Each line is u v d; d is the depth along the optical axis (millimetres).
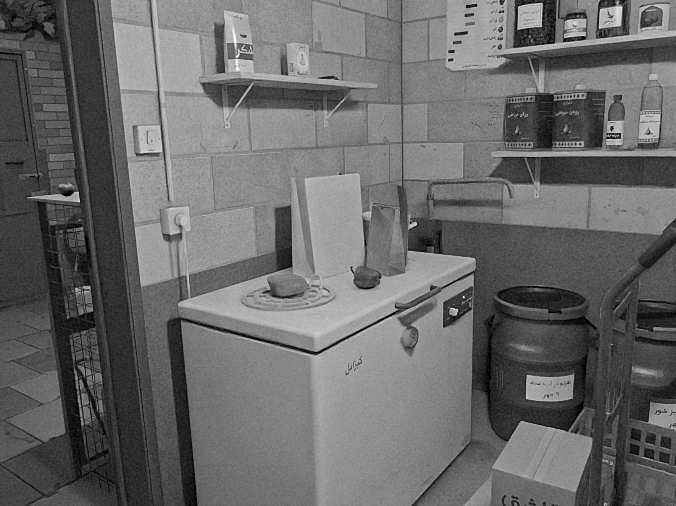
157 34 1740
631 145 2212
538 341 2331
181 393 1979
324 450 1572
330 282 1992
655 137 2192
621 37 2103
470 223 2884
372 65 2730
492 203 2796
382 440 1831
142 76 1736
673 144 2302
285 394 1594
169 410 1944
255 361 1643
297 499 1646
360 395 1695
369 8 2663
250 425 1709
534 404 2388
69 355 2262
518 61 2600
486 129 2745
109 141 1667
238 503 1817
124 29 1673
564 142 2348
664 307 2344
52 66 4844
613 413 1506
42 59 4772
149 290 1831
